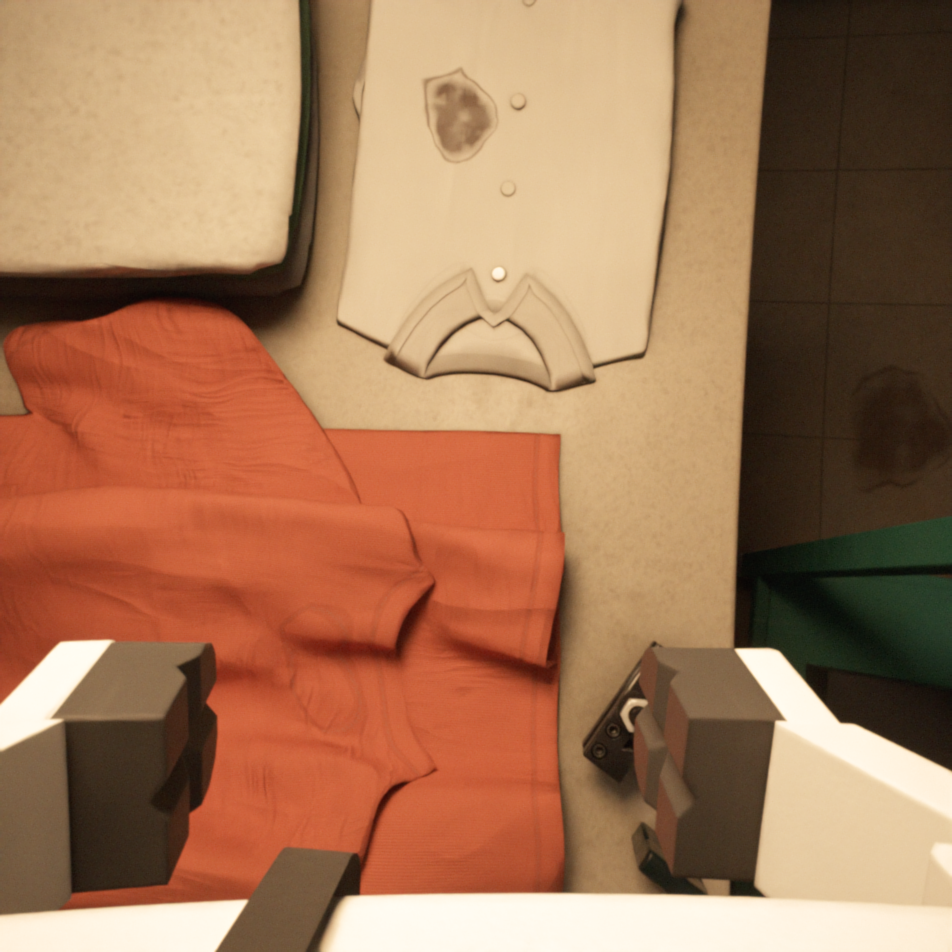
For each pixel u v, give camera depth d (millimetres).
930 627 1163
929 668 1157
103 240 510
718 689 87
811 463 1420
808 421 1429
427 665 528
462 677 525
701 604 524
